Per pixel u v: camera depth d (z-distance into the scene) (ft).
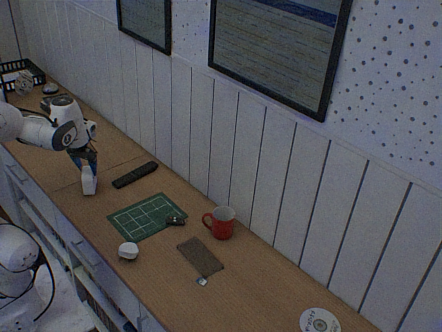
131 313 4.669
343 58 3.321
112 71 6.169
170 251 4.662
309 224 4.307
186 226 4.996
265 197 4.640
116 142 6.332
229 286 4.337
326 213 4.052
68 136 4.415
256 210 4.844
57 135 4.302
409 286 3.645
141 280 4.317
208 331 3.906
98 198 5.284
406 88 3.036
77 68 7.023
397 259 3.634
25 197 7.217
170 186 5.580
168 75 5.156
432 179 3.144
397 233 3.537
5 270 3.683
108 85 6.423
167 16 4.657
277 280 4.445
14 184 7.126
